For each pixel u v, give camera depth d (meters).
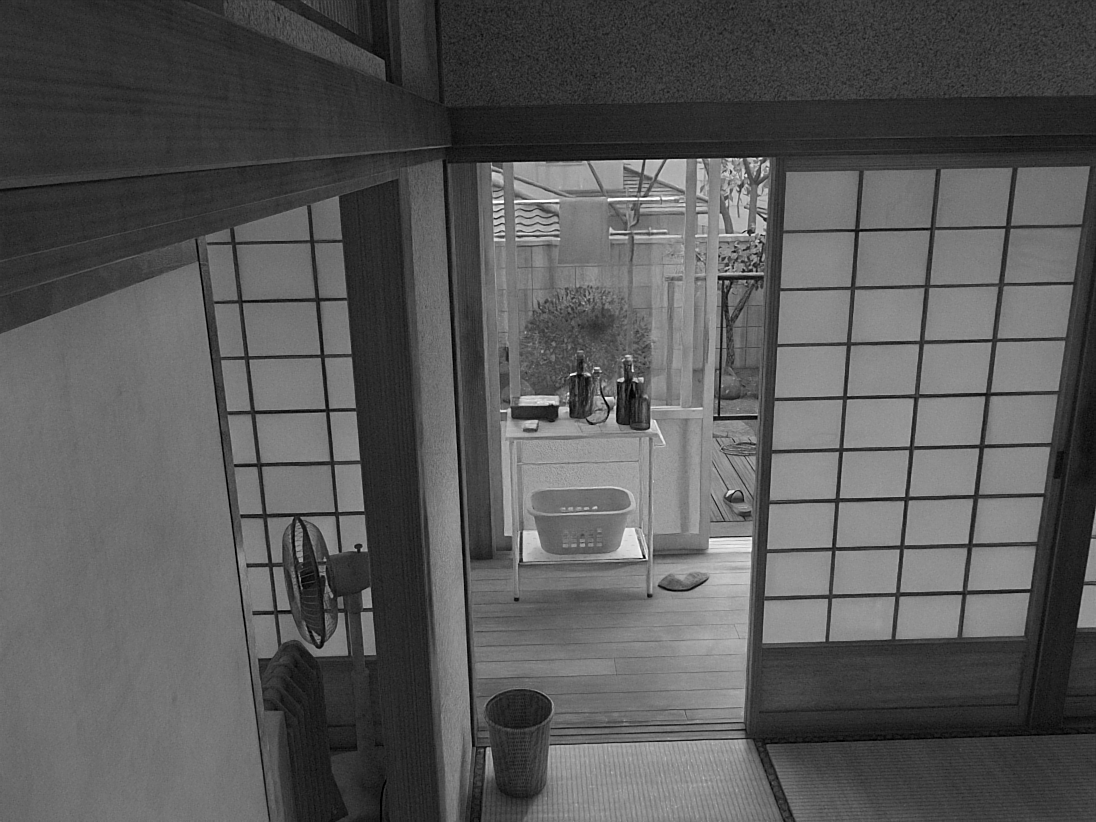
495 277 3.757
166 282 0.579
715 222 3.676
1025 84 2.304
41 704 0.423
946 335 2.515
